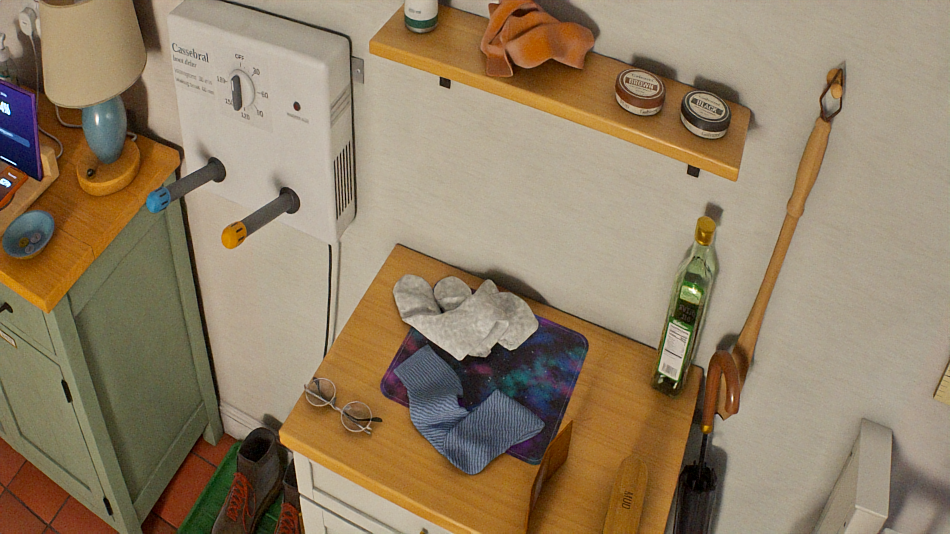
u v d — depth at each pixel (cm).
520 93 117.0
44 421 183.9
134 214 166.1
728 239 130.4
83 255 153.2
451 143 145.7
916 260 116.0
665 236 135.7
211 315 205.4
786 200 122.3
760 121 118.1
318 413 135.0
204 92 152.5
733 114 116.2
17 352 169.8
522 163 141.3
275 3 147.2
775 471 149.6
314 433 132.3
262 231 180.0
